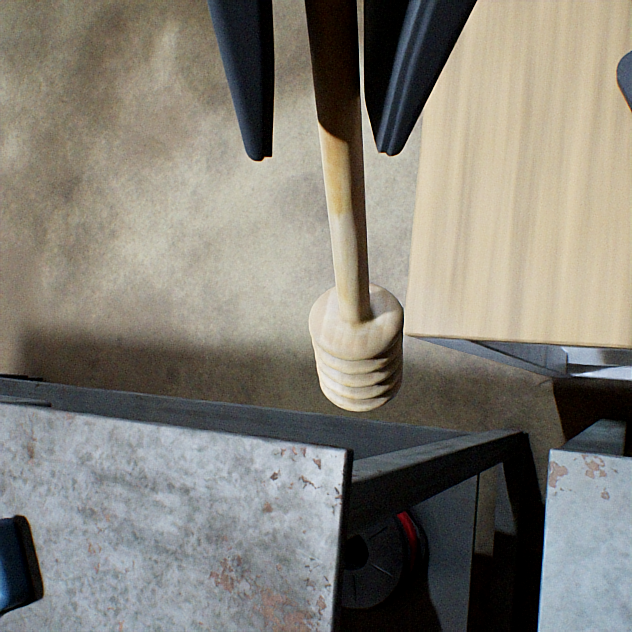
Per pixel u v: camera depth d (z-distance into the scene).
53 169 1.733
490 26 0.396
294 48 1.439
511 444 1.014
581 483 0.388
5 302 1.776
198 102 1.542
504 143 0.387
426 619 1.009
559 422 1.148
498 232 0.385
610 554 0.379
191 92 1.553
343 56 0.082
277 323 1.409
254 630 0.408
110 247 1.630
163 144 1.579
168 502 0.443
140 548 0.450
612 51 0.365
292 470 0.404
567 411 1.144
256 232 1.449
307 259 1.388
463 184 0.396
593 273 0.361
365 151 1.347
